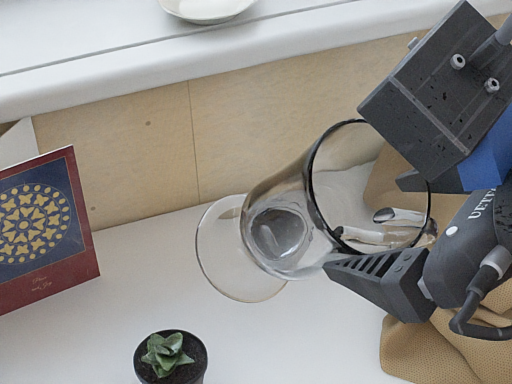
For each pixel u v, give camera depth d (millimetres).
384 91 364
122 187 809
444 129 357
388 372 699
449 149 362
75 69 693
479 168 388
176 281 778
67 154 687
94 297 766
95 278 782
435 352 712
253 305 756
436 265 390
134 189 815
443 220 781
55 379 702
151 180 815
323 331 733
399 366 703
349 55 800
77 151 766
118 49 717
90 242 754
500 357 702
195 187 839
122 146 780
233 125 807
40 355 720
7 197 682
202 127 796
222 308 754
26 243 719
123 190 812
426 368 701
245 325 740
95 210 815
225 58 713
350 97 833
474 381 700
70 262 756
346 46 792
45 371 708
